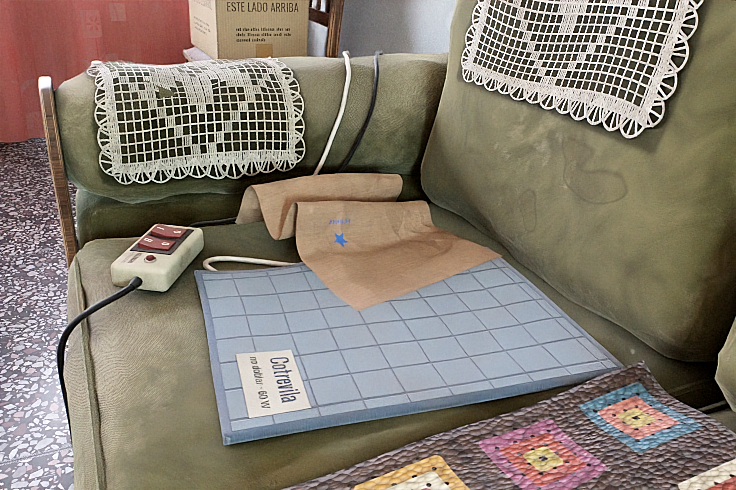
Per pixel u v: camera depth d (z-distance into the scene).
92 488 0.484
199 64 0.937
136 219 0.882
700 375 0.635
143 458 0.484
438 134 0.922
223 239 0.837
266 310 0.673
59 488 1.007
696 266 0.575
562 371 0.598
